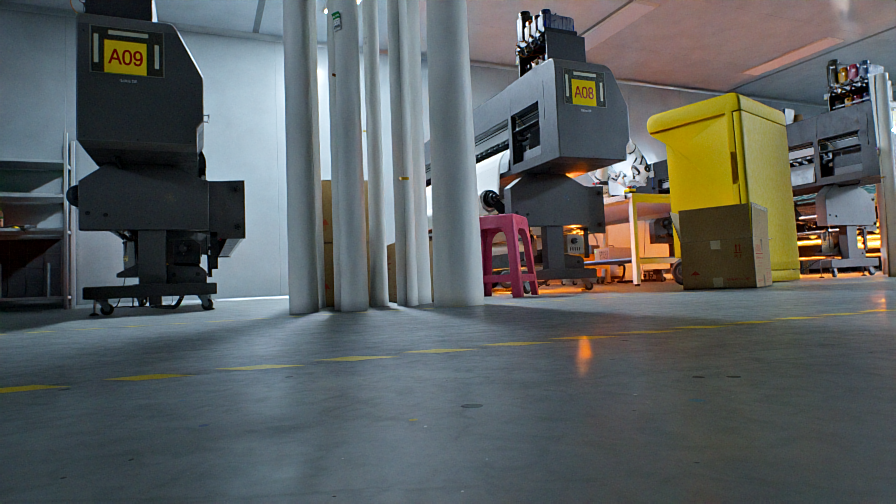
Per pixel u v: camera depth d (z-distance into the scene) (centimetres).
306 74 233.1
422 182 279.9
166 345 108.8
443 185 231.4
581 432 35.7
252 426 40.9
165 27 273.2
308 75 234.1
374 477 29.0
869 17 650.5
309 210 229.1
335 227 242.9
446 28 235.1
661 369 57.9
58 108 551.4
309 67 235.2
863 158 462.5
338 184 229.6
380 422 40.5
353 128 228.6
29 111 542.1
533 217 378.0
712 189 405.3
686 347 74.0
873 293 191.9
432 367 65.9
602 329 103.9
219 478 29.8
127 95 264.5
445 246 229.8
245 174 613.8
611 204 495.8
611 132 349.6
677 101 862.3
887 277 410.1
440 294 230.4
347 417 42.5
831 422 35.6
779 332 86.9
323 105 652.1
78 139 255.8
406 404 46.2
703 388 47.6
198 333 137.4
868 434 32.7
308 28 236.3
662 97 851.2
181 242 313.5
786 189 430.4
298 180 228.2
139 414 46.7
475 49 693.6
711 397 44.1
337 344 97.0
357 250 225.5
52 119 548.9
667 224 640.4
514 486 26.9
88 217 295.2
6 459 35.1
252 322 175.1
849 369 53.5
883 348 65.9
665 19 633.5
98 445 37.5
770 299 181.6
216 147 604.4
